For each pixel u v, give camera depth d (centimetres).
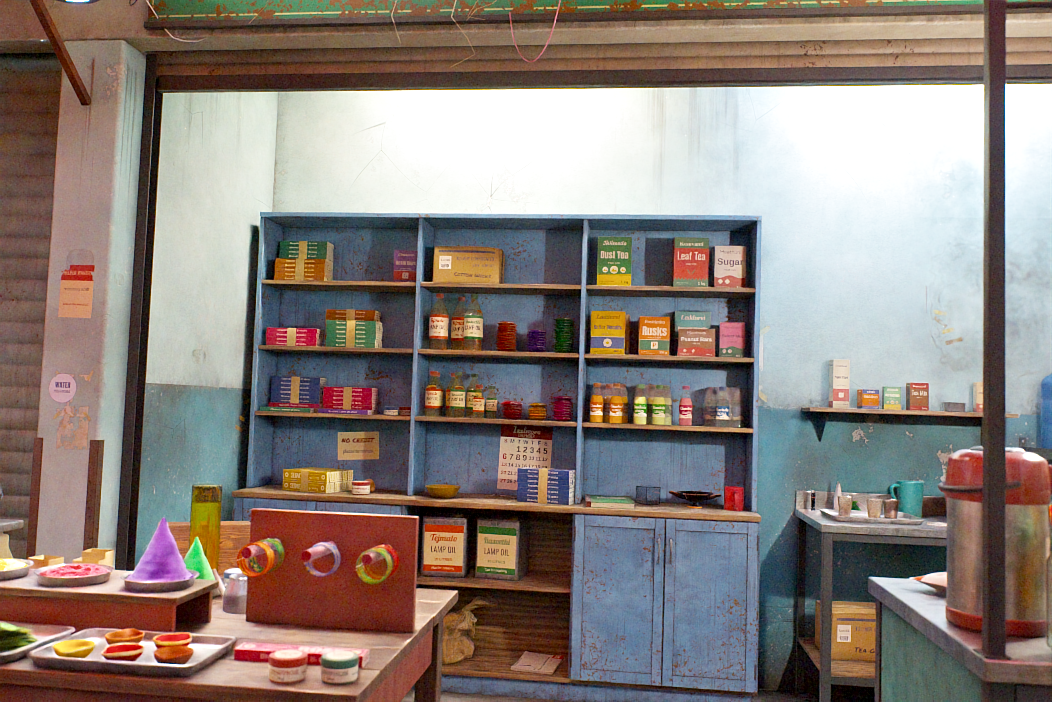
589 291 394.7
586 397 407.1
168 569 174.6
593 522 366.1
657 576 361.6
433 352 393.8
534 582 381.6
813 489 393.1
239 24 296.6
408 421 416.4
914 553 386.3
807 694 386.5
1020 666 130.2
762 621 392.1
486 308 415.4
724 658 356.8
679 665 358.8
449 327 416.9
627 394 404.9
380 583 182.4
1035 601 145.4
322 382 416.4
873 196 398.2
